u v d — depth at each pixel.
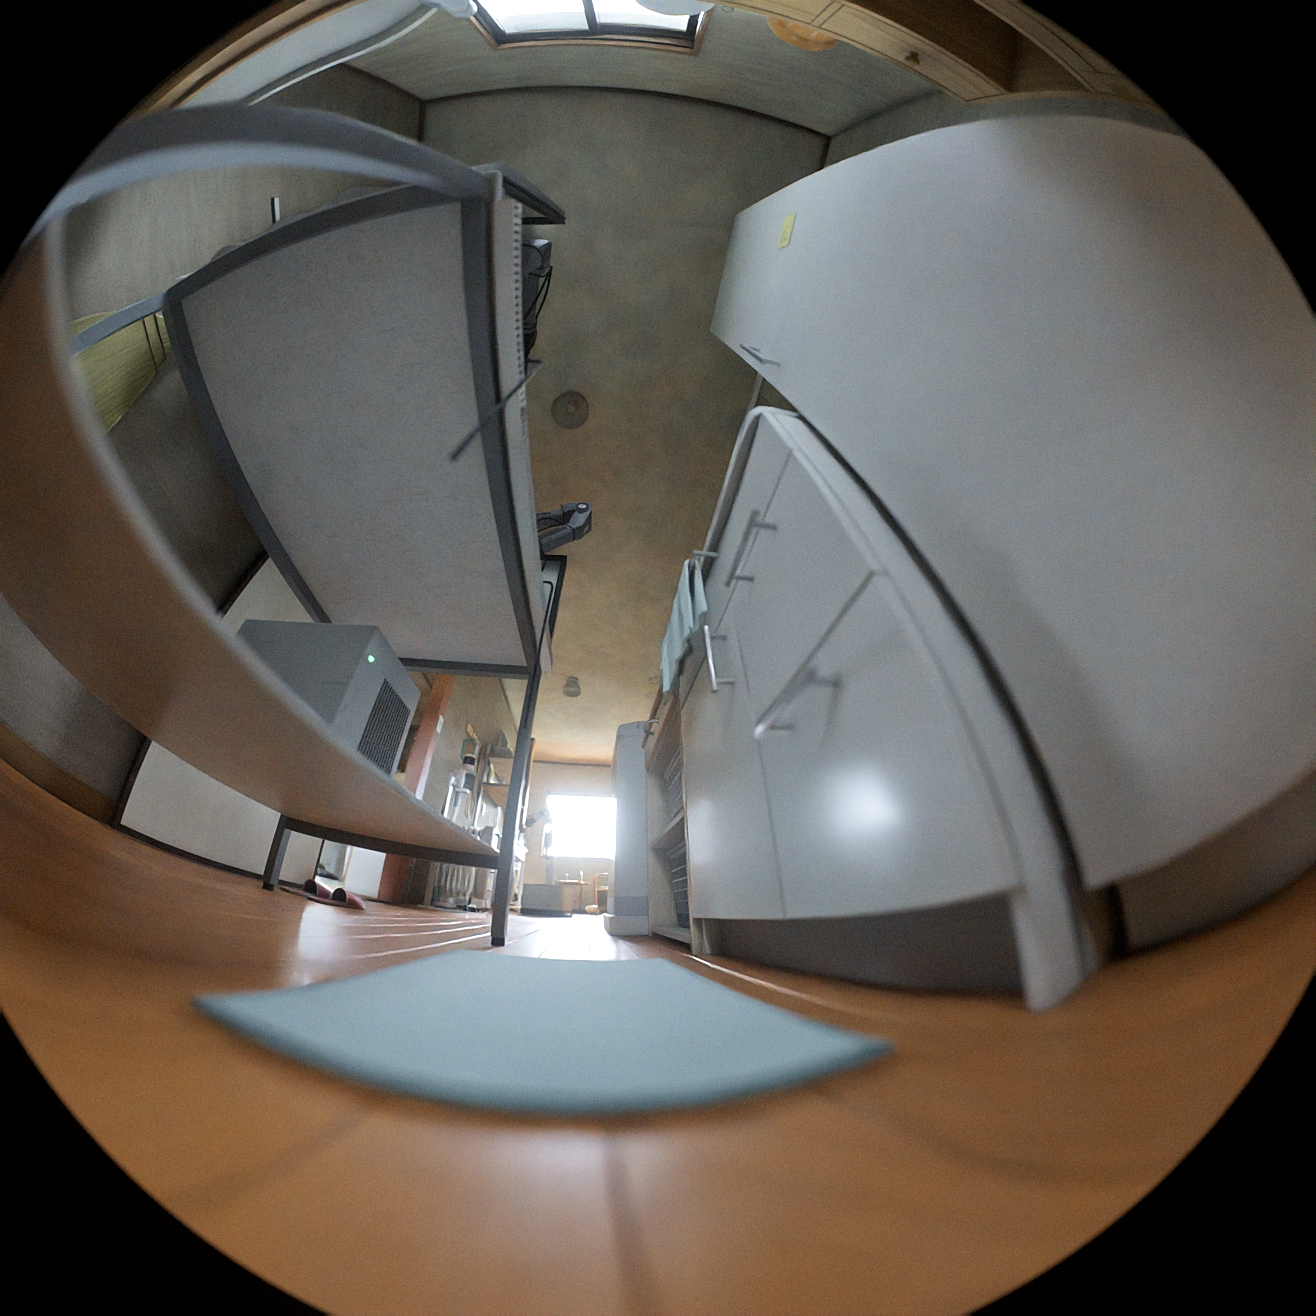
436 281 0.400
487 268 0.387
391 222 0.310
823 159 0.863
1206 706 0.074
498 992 0.296
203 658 0.180
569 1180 0.056
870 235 0.305
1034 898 0.136
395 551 0.814
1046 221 0.097
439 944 0.592
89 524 0.079
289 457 0.584
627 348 1.701
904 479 0.328
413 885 1.951
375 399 0.534
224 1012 0.078
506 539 0.771
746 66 0.412
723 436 2.105
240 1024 0.078
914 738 0.241
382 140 0.112
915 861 0.216
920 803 0.224
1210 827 0.057
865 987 0.268
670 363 1.768
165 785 0.491
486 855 0.831
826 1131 0.074
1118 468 0.122
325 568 0.835
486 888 2.217
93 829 0.220
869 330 0.353
